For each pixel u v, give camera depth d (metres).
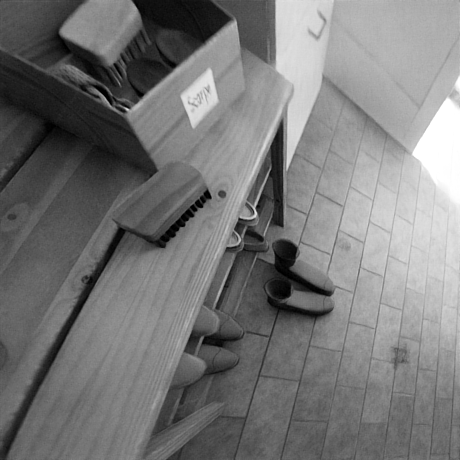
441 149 1.442
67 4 0.211
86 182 0.228
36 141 0.214
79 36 0.210
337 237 0.899
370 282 0.948
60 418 0.193
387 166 1.132
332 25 0.834
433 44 0.823
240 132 0.327
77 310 0.216
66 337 0.204
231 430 0.607
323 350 0.788
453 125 1.592
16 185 0.200
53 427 0.190
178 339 0.250
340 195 0.942
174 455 0.536
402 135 1.160
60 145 0.221
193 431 0.402
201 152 0.294
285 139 0.478
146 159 0.240
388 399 0.897
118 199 0.241
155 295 0.245
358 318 0.887
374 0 0.754
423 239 1.184
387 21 0.795
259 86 0.356
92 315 0.216
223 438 0.594
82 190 0.226
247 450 0.618
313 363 0.761
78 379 0.204
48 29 0.207
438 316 1.144
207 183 0.292
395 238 1.073
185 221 0.272
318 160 0.912
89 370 0.209
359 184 1.009
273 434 0.660
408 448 0.909
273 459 0.648
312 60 0.663
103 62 0.226
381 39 0.845
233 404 0.620
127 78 0.234
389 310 0.978
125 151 0.235
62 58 0.227
